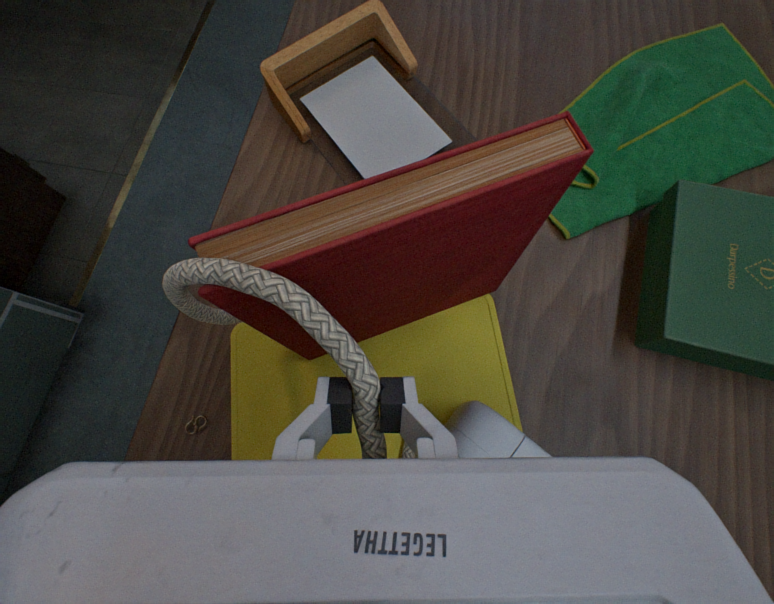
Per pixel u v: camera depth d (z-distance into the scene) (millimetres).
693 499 112
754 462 324
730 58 439
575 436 338
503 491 113
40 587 91
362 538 102
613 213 386
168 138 1411
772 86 425
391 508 108
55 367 1166
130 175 1372
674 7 469
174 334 389
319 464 120
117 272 1266
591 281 377
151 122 1437
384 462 121
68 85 1518
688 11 466
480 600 92
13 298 1013
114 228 1315
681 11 466
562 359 358
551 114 436
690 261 326
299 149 444
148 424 365
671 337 309
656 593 93
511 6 486
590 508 110
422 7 495
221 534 102
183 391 372
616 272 378
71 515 105
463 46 472
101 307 1233
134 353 1182
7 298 997
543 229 396
